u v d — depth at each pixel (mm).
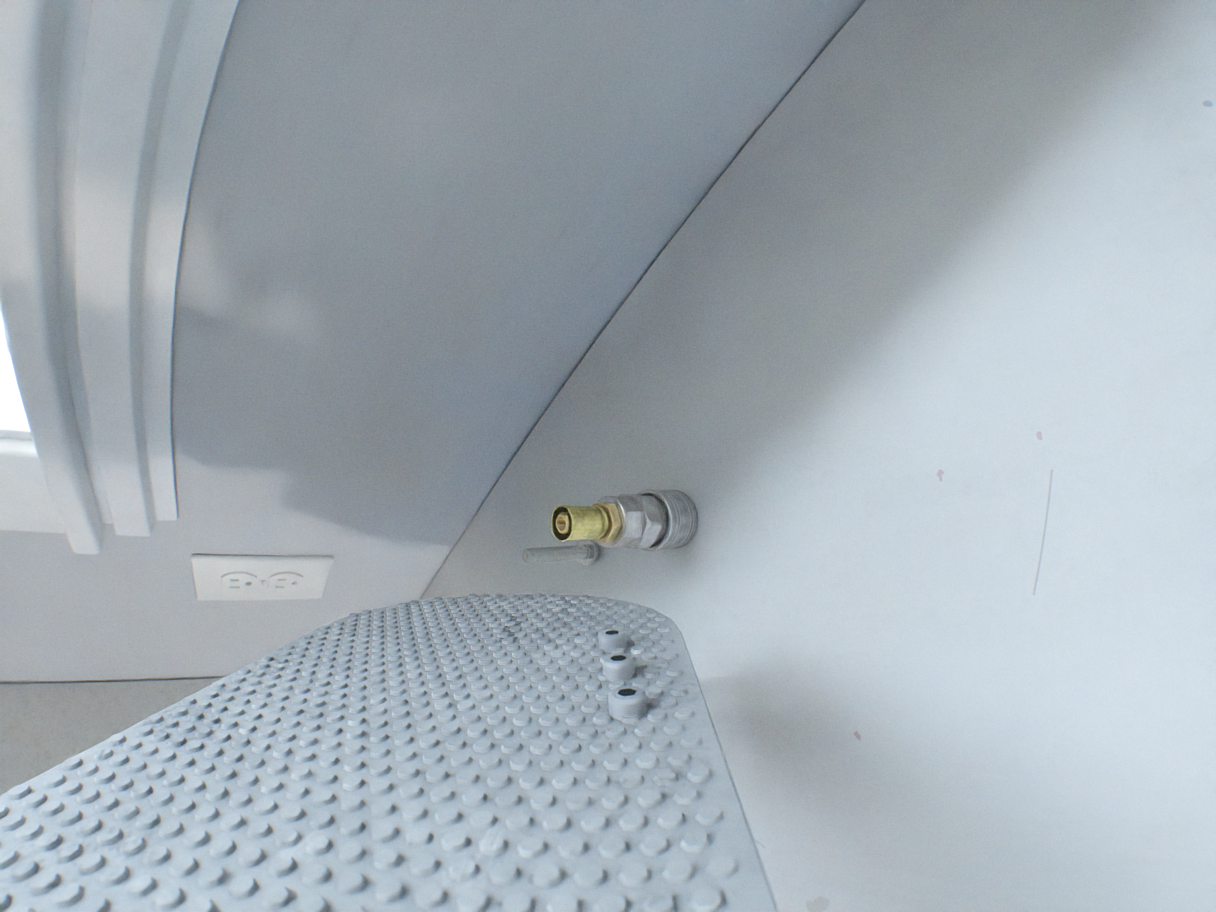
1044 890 95
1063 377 122
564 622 120
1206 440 86
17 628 220
